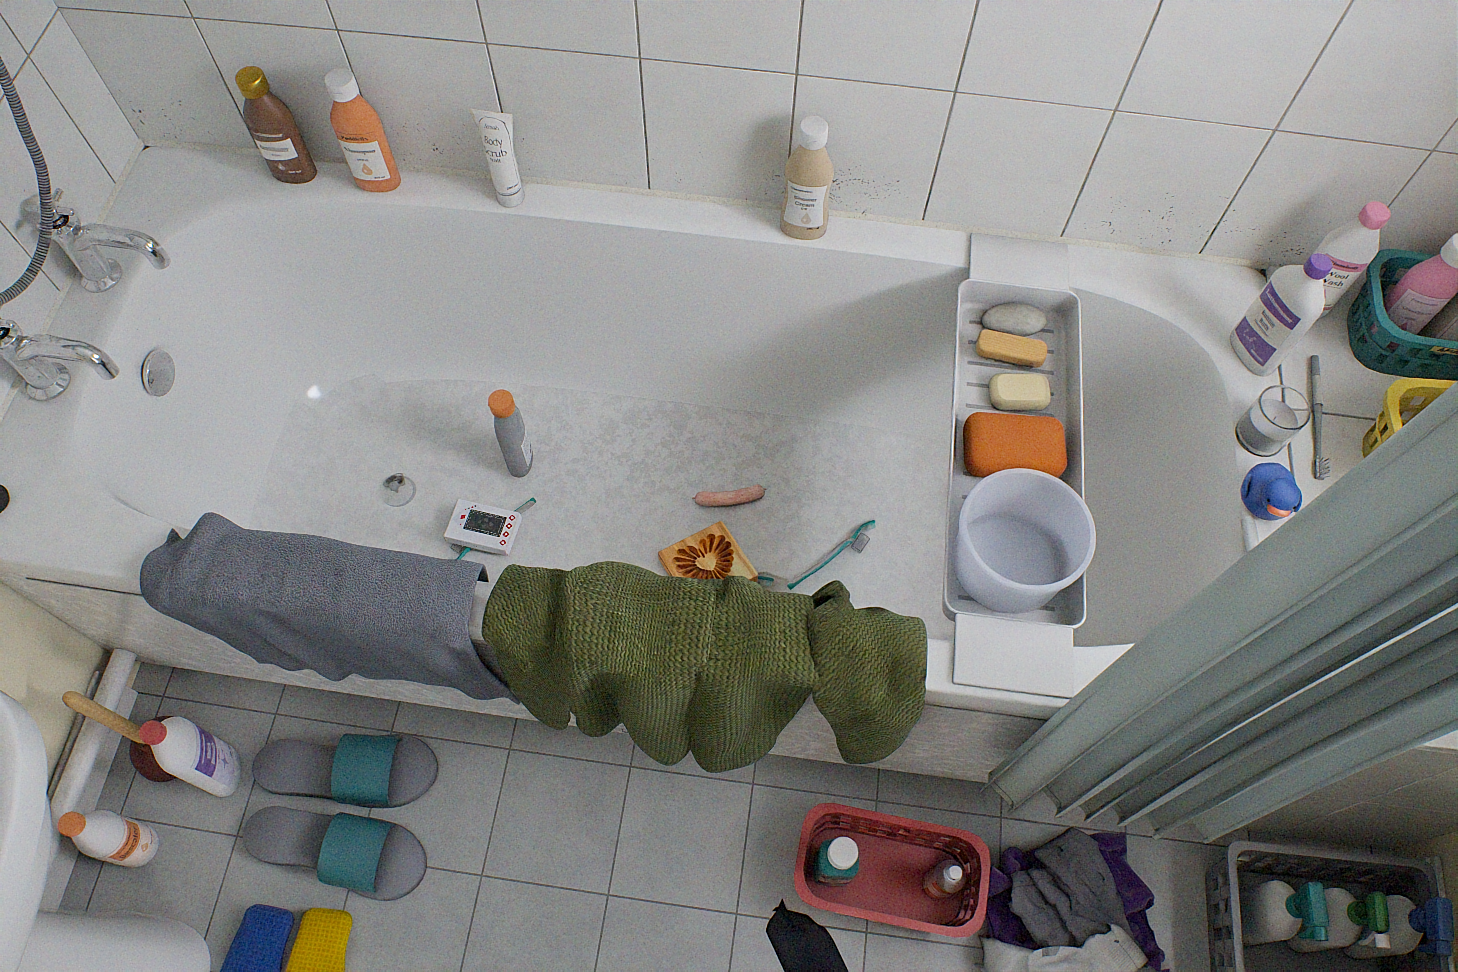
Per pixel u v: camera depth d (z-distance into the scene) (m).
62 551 1.305
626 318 1.731
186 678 1.796
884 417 1.831
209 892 1.640
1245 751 1.065
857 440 1.844
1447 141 1.285
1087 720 1.112
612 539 1.764
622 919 1.632
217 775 1.639
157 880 1.647
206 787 1.637
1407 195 1.371
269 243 1.625
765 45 1.310
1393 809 1.469
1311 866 1.608
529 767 1.736
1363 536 0.664
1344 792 1.423
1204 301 1.495
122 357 1.476
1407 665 0.809
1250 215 1.445
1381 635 0.785
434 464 1.822
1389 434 1.317
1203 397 1.475
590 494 1.801
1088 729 1.123
